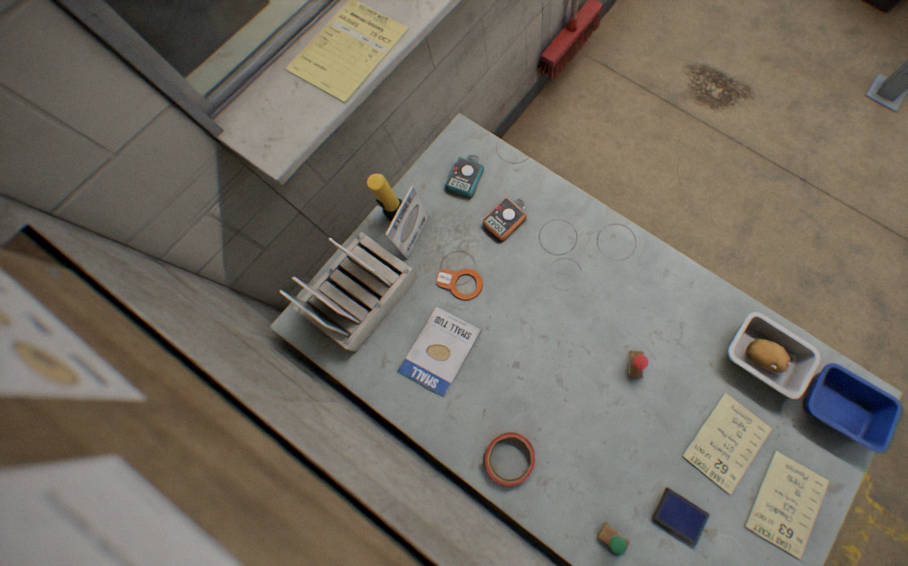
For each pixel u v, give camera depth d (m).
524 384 0.922
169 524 0.284
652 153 2.050
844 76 2.180
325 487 0.475
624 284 0.984
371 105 1.218
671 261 1.000
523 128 2.079
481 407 0.908
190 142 0.857
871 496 1.657
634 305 0.971
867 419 0.906
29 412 0.292
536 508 0.857
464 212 1.028
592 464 0.880
